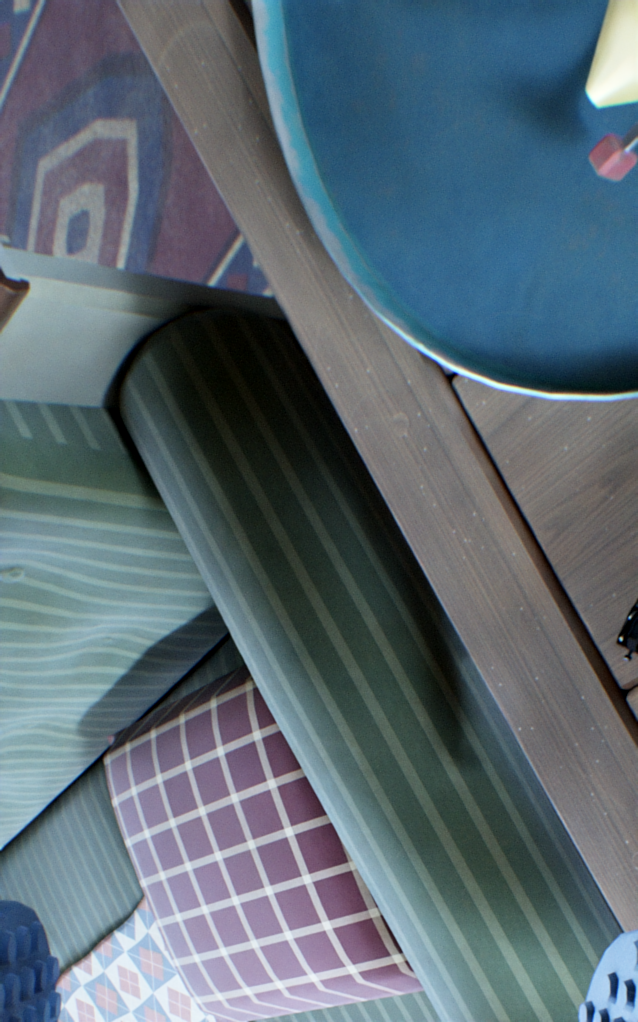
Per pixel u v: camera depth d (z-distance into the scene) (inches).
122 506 35.77
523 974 30.51
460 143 20.60
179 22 24.19
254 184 24.08
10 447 32.82
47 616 40.81
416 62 20.74
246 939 43.01
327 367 24.15
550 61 19.16
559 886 31.17
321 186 22.71
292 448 32.03
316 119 22.44
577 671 22.21
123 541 37.35
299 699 32.10
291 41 22.33
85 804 57.89
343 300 23.40
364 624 31.27
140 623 43.78
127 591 40.50
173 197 64.78
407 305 22.25
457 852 30.78
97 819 57.38
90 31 65.37
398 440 23.47
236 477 31.96
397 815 31.19
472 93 20.20
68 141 69.02
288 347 33.61
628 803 22.31
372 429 23.83
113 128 66.31
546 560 22.16
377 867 32.18
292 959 41.91
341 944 40.21
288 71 22.49
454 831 30.82
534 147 19.73
